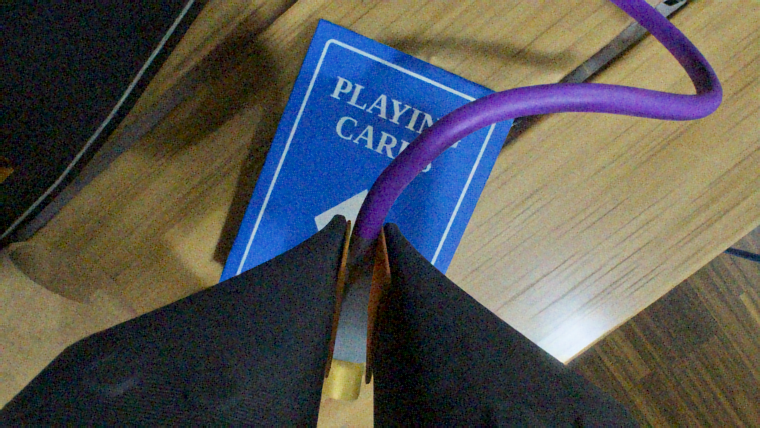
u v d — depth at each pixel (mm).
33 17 97
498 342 52
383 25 152
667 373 1058
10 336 98
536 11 150
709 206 154
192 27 155
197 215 163
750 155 151
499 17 150
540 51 151
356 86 136
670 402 1065
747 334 1039
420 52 153
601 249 157
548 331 161
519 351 51
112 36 121
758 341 1040
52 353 103
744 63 148
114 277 167
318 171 139
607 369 1064
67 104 125
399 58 135
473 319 58
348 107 137
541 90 87
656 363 1057
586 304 159
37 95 113
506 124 135
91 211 164
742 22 147
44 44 105
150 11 127
